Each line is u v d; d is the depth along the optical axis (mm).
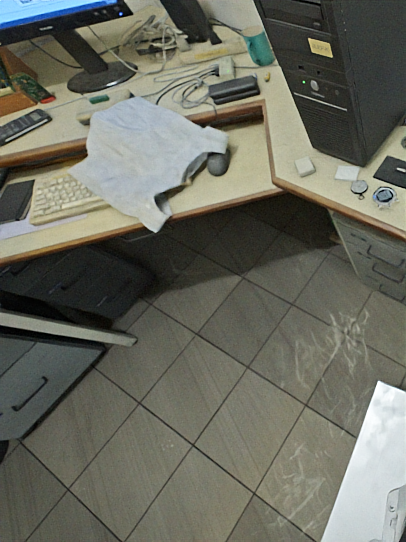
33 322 927
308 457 1060
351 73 520
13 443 1109
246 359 1234
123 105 842
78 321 1338
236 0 1039
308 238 1523
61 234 772
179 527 976
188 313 1341
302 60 526
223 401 1160
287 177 728
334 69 509
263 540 954
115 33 1120
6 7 741
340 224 841
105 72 949
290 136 802
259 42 913
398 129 803
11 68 885
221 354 1248
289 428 1107
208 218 1606
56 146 813
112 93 875
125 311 1355
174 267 1461
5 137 811
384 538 509
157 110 864
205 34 1057
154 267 1465
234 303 1359
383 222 652
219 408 1148
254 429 1108
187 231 1567
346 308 1331
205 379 1200
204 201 814
